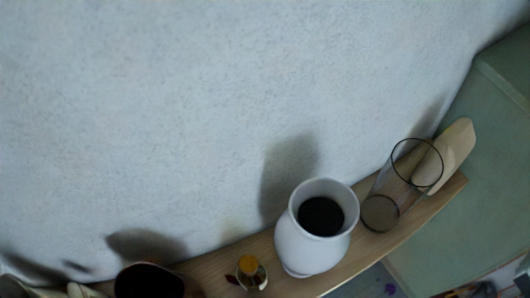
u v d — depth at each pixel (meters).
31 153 0.202
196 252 0.523
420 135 0.750
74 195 0.264
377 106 0.479
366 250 0.557
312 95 0.364
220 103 0.294
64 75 0.187
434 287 0.912
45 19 0.154
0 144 0.173
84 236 0.319
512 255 0.535
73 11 0.165
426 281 0.964
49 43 0.166
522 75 0.556
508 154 0.569
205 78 0.265
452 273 0.805
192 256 0.530
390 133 0.598
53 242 0.292
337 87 0.380
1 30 0.133
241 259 0.381
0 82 0.150
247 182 0.423
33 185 0.222
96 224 0.315
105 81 0.212
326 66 0.342
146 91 0.240
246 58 0.275
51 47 0.168
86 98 0.210
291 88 0.335
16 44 0.147
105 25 0.186
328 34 0.309
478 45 0.596
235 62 0.271
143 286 0.401
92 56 0.193
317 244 0.338
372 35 0.349
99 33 0.187
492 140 0.617
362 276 1.188
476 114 0.658
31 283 0.333
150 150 0.285
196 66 0.252
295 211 0.350
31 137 0.195
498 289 1.147
